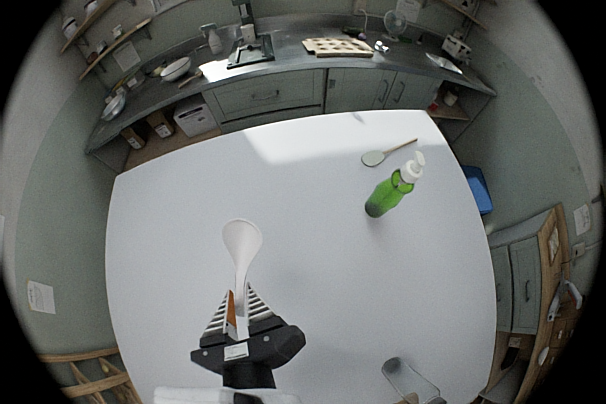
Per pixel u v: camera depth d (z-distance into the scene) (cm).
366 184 46.7
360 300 35.8
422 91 74.3
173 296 36.4
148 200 47.7
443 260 37.3
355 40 65.4
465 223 40.5
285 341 12.9
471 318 28.6
